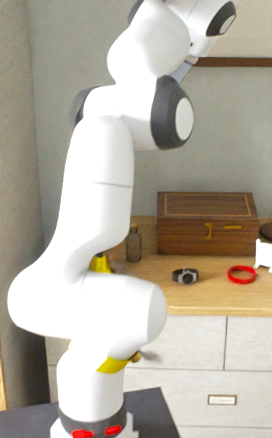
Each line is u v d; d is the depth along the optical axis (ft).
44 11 5.999
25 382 6.142
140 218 6.665
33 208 6.393
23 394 6.062
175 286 5.569
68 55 6.160
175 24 4.013
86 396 3.705
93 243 3.516
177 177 6.607
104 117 3.577
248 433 5.881
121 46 3.797
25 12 5.840
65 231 3.540
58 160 6.613
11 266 5.558
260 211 6.703
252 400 5.717
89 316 3.475
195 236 5.909
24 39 5.836
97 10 5.966
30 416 4.478
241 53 6.010
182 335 5.471
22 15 5.730
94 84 6.262
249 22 5.885
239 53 6.011
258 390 5.666
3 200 5.258
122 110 3.731
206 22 4.596
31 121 6.218
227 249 5.949
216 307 5.293
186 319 5.402
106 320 3.458
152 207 6.764
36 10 6.000
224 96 6.228
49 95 6.336
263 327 5.388
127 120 3.721
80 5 5.957
